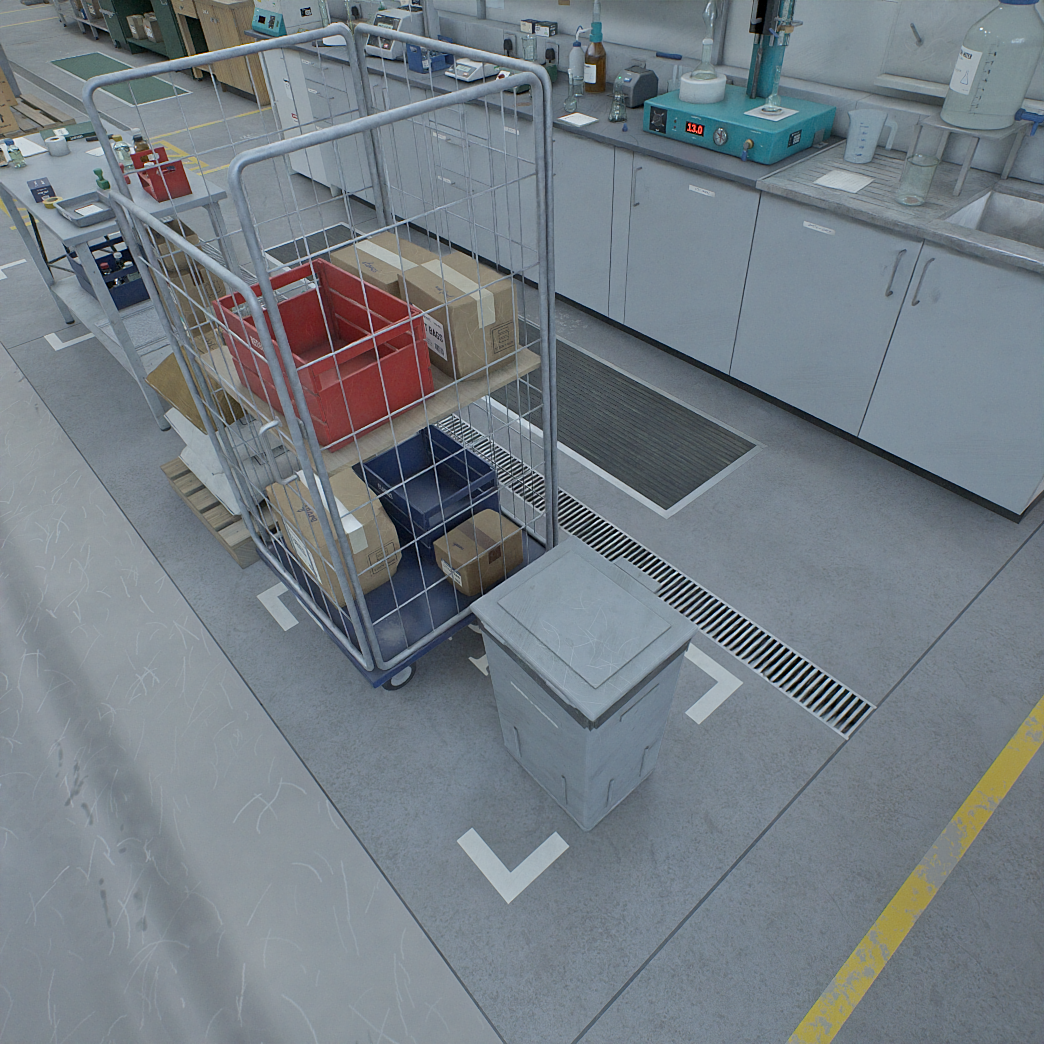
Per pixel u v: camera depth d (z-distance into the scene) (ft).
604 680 4.772
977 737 6.572
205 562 8.566
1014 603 7.609
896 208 7.627
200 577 8.399
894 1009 5.150
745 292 9.342
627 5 11.009
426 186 13.504
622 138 9.573
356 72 6.009
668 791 6.348
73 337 12.508
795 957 5.406
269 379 5.427
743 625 7.569
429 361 5.506
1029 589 7.729
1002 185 7.938
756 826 6.100
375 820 6.284
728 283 9.472
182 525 9.035
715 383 10.670
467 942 5.578
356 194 15.582
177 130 20.666
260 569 8.445
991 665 7.094
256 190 17.052
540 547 7.695
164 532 8.961
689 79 9.226
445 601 7.232
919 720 6.716
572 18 11.863
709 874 5.847
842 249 8.102
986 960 5.336
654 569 8.197
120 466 9.925
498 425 10.190
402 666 6.766
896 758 6.466
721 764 6.501
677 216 9.568
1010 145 7.931
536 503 9.026
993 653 7.189
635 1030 5.132
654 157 9.238
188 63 5.208
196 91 23.565
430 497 8.292
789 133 8.580
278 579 8.322
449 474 8.385
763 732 6.702
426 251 6.378
